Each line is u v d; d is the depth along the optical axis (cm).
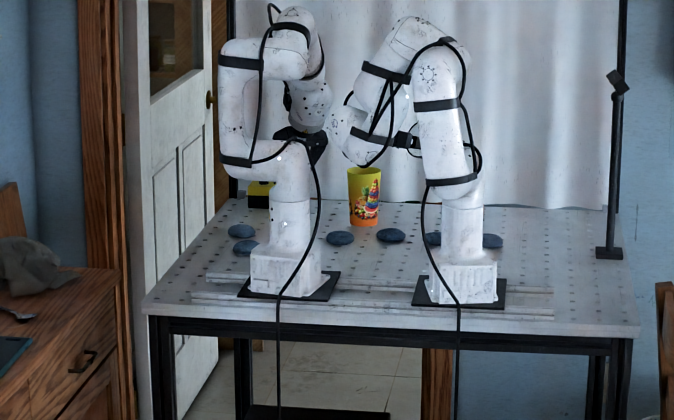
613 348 259.1
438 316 261.9
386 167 340.9
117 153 370.8
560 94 329.9
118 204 374.6
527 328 259.4
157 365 273.7
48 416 266.2
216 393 459.7
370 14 333.6
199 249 303.6
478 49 330.7
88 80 360.4
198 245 306.6
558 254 300.4
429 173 250.8
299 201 265.4
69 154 368.4
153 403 276.0
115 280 303.4
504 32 329.7
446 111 246.3
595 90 329.1
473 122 335.8
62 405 274.5
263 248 269.4
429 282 267.2
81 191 370.7
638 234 351.2
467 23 329.6
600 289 277.1
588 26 326.0
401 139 272.8
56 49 361.1
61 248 376.1
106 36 358.4
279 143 264.5
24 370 248.7
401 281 275.8
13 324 271.8
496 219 327.6
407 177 342.2
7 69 346.8
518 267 291.4
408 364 485.7
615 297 272.2
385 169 341.3
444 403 369.8
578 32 327.1
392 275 286.2
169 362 273.1
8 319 274.6
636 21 336.8
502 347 262.2
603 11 323.8
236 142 264.0
